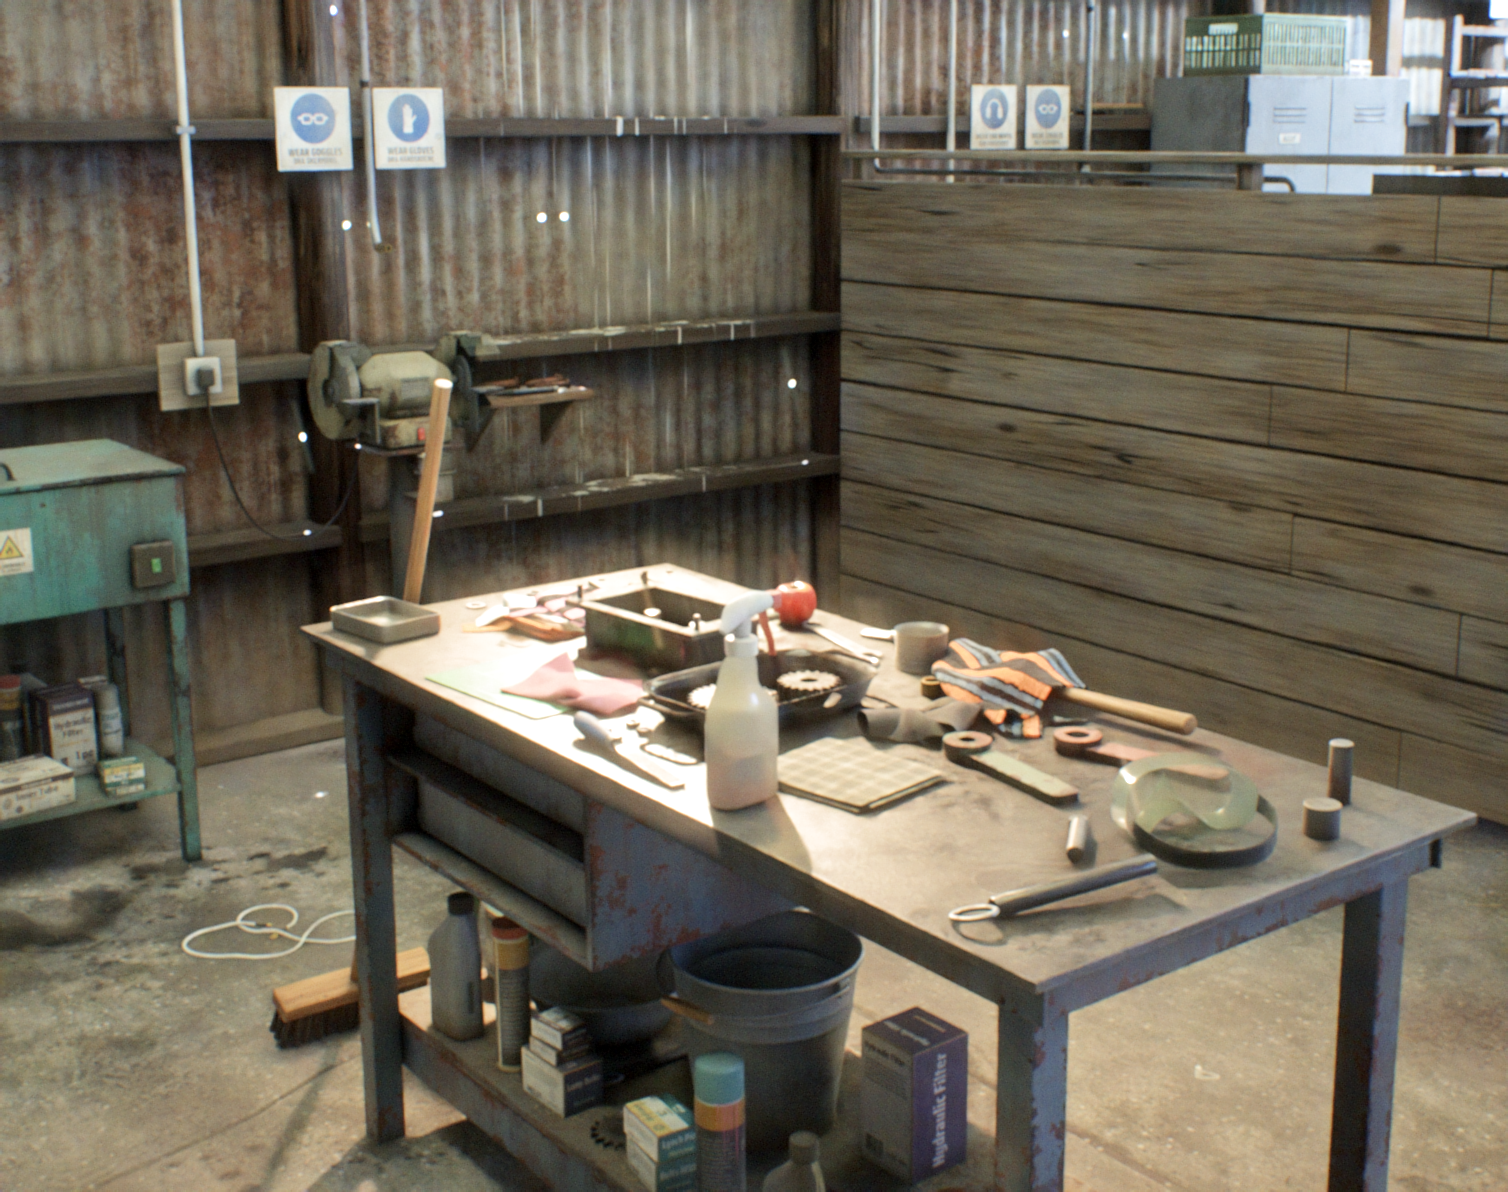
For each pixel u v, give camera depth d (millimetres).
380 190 5165
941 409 5678
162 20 4722
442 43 5194
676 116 5699
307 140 4836
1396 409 4428
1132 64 6836
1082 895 1916
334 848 4386
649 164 5651
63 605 4021
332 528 5061
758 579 6179
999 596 5583
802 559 6273
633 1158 2599
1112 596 5223
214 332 4930
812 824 2116
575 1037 2766
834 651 2651
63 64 4604
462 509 5298
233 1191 2973
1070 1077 3308
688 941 2645
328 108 4856
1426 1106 3201
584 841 2524
